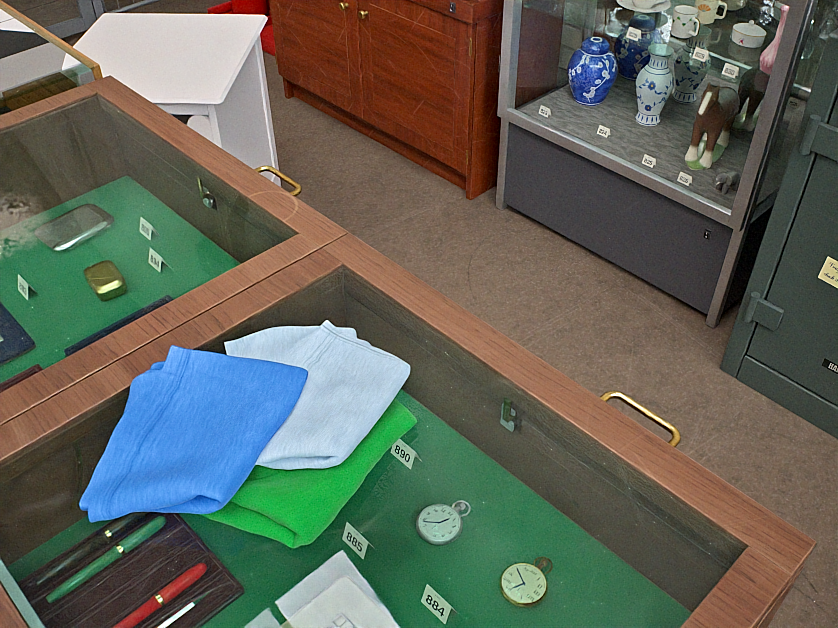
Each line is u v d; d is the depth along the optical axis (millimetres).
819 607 1611
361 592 812
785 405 1995
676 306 2283
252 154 2321
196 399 760
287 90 3165
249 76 2251
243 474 682
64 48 1415
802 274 1788
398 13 2456
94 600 808
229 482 667
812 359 1875
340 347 810
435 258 2445
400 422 749
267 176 2502
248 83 2244
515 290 2336
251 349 820
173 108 1950
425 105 2568
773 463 1878
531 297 2313
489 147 2598
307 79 2989
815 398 1918
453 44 2346
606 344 2172
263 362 777
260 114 2386
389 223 2577
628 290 2334
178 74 2010
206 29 2211
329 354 800
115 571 829
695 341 2179
